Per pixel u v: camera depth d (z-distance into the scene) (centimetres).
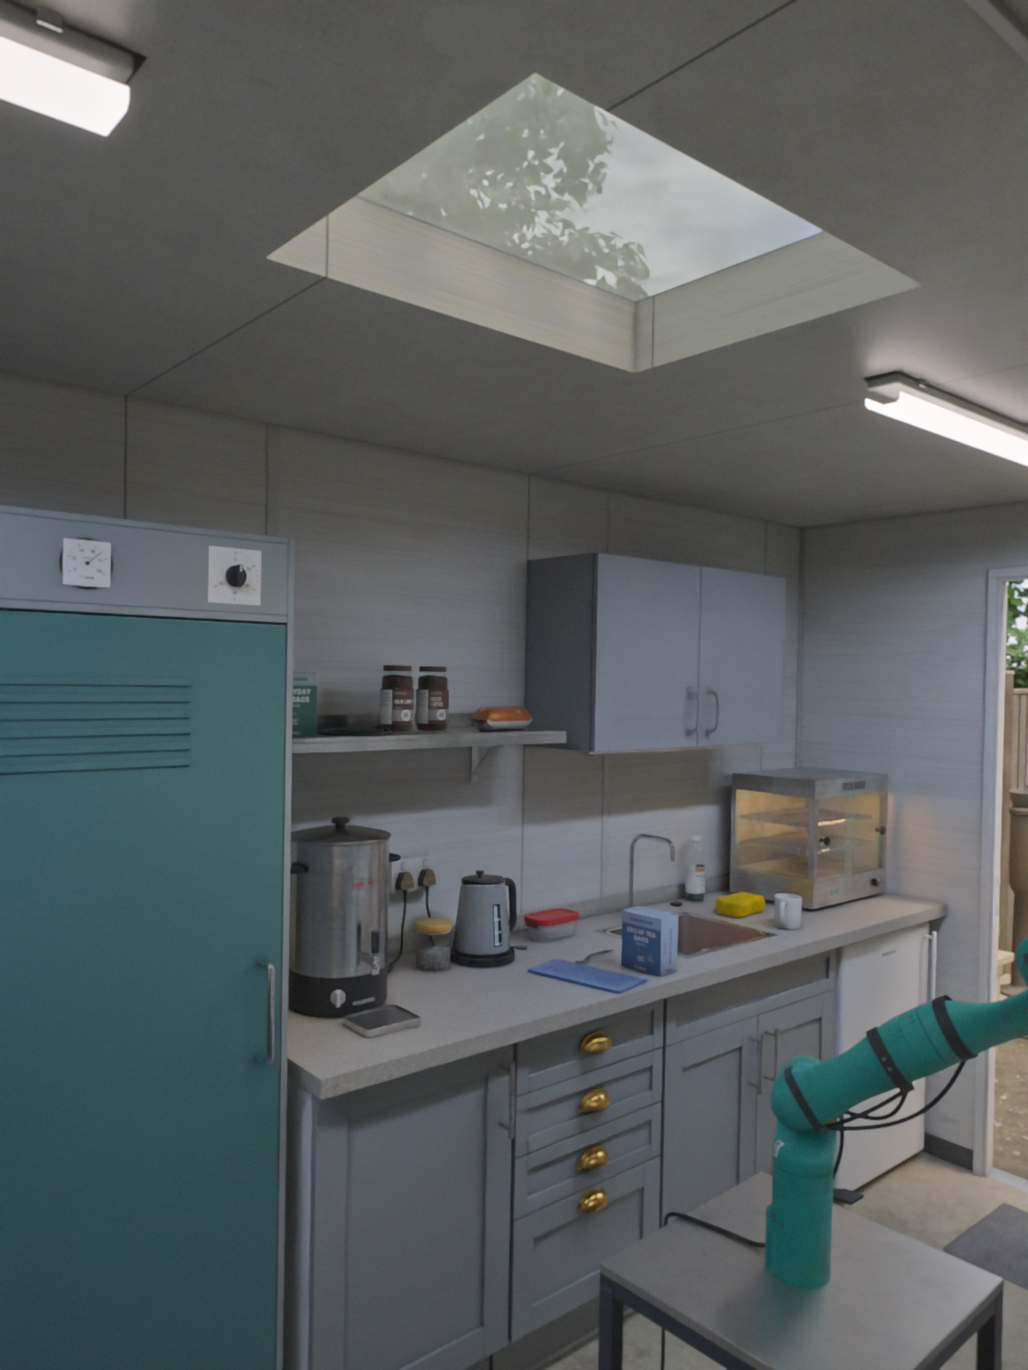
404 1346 205.6
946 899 345.7
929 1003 146.4
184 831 174.0
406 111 107.5
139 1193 170.4
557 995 238.2
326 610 254.6
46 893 159.5
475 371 198.8
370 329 175.7
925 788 351.7
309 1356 191.6
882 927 317.3
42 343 186.5
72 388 213.4
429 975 252.2
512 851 297.3
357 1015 217.5
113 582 165.3
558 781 308.9
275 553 184.2
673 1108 258.4
